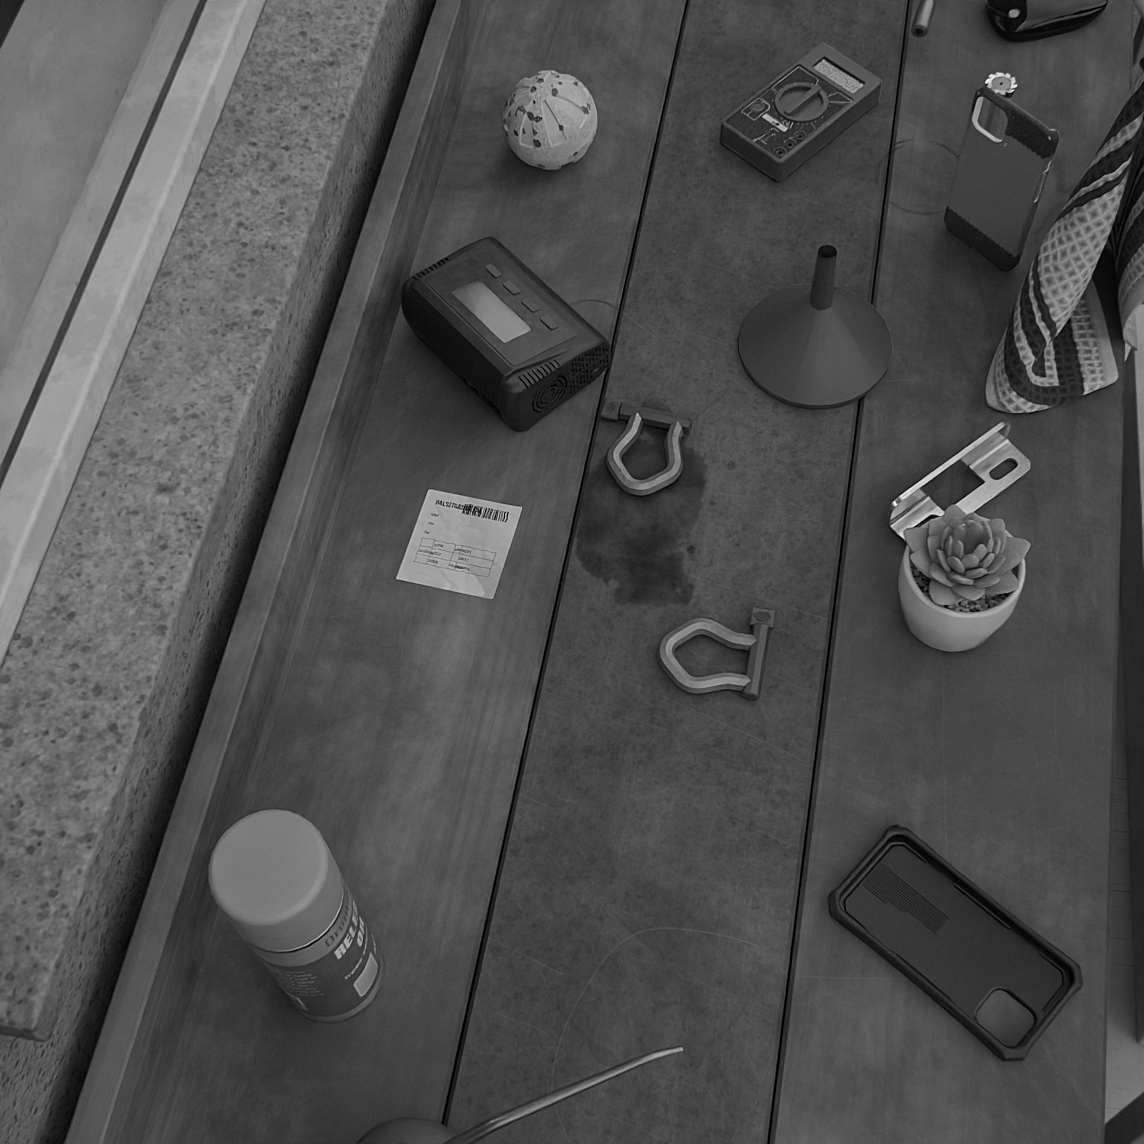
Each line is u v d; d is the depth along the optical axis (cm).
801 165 135.8
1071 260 115.2
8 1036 87.3
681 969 102.8
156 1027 97.8
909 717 110.5
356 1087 100.2
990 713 110.3
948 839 106.0
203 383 100.2
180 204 107.4
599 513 119.9
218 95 111.2
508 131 133.4
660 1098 98.9
